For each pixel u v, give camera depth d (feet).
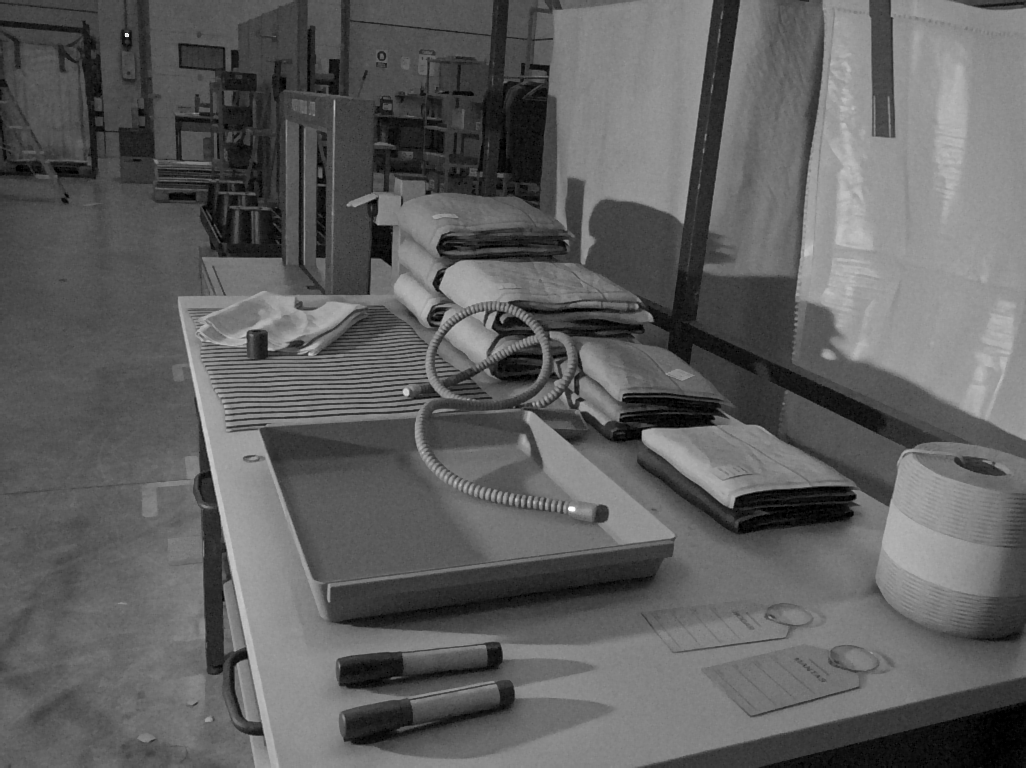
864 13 5.508
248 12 47.230
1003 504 2.617
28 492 9.780
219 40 47.128
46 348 14.780
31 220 26.672
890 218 5.644
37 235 24.421
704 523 3.418
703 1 6.601
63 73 36.522
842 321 5.976
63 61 36.399
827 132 5.835
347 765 2.058
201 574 8.436
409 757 2.098
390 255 11.270
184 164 32.914
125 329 16.214
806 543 3.320
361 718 2.105
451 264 5.779
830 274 5.995
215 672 7.029
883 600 2.961
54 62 36.260
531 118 30.189
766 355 5.676
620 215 7.934
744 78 6.624
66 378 13.436
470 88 51.633
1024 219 4.799
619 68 7.692
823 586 3.021
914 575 2.799
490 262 5.441
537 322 4.726
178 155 37.264
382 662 2.322
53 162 37.470
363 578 2.533
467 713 2.234
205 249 13.373
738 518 3.345
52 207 29.402
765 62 6.624
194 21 46.434
